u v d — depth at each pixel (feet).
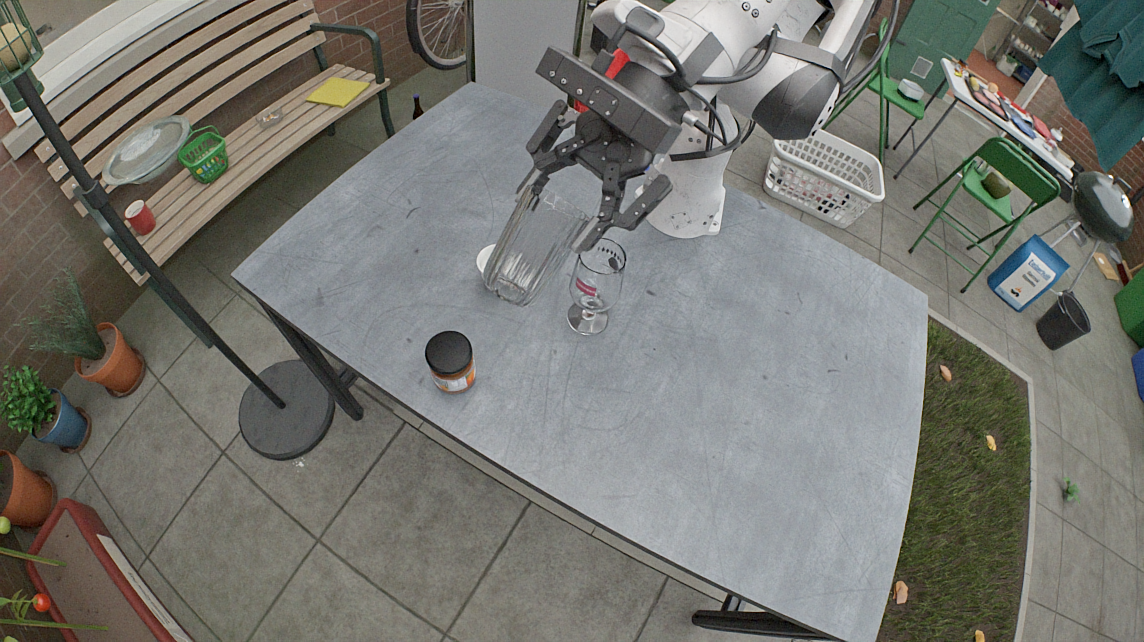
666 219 2.835
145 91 3.539
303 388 4.401
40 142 2.706
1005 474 4.668
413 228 2.733
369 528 3.909
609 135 1.307
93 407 3.990
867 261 3.010
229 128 5.121
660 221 2.868
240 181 4.233
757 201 3.188
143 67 3.399
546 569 3.903
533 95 5.335
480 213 2.844
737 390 2.360
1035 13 13.900
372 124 7.006
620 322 2.513
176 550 3.432
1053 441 5.012
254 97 5.230
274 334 4.842
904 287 2.924
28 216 2.957
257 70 4.672
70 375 4.112
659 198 1.310
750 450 2.187
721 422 2.256
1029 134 5.461
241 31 4.245
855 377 2.472
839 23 1.254
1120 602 3.499
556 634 3.598
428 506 4.092
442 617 3.575
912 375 2.522
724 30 1.105
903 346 2.635
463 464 4.345
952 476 4.517
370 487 4.114
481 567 3.854
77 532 2.957
